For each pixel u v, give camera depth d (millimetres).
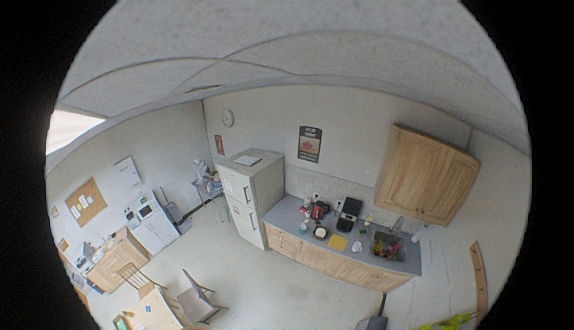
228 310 1176
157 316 420
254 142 2026
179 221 2293
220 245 2158
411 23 67
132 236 1316
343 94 1142
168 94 728
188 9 64
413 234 1266
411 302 627
